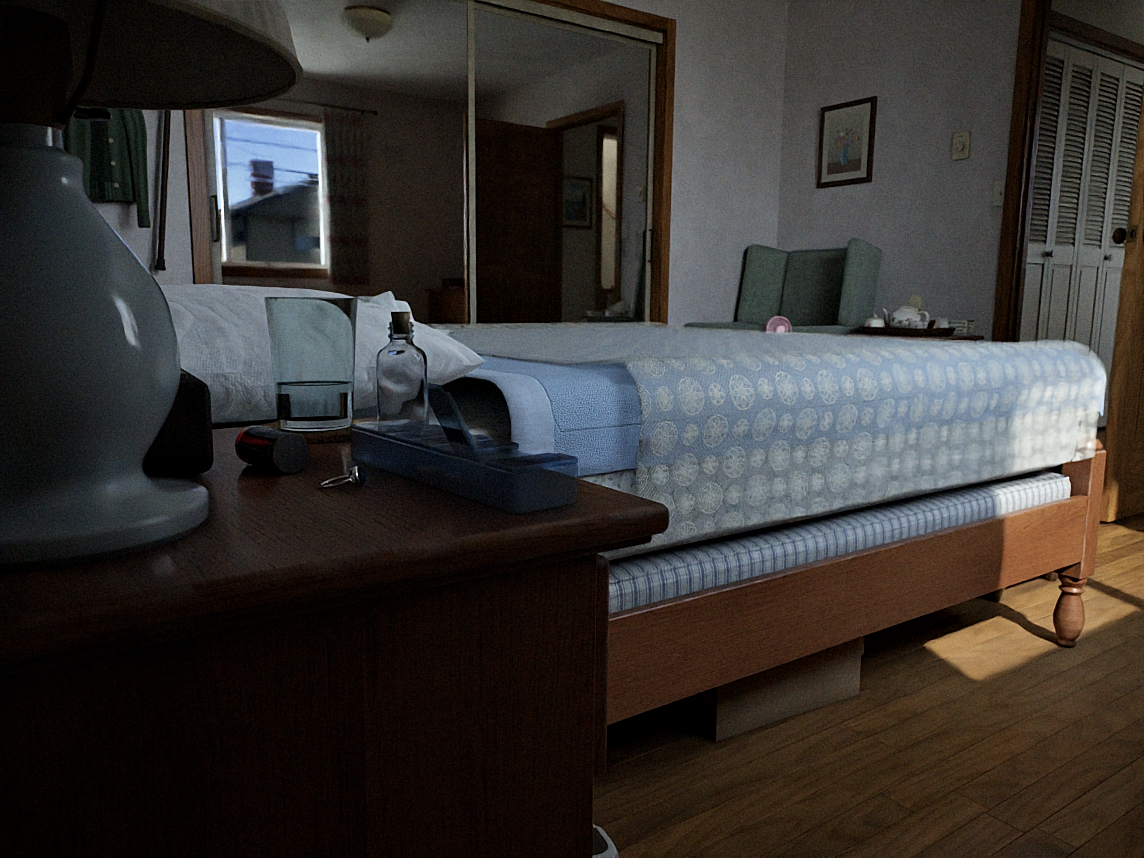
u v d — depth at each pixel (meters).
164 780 0.357
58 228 0.372
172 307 0.830
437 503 0.476
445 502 0.478
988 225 3.966
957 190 4.073
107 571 0.355
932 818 1.241
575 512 0.459
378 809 0.417
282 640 0.379
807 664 1.532
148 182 3.069
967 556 1.538
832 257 4.575
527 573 0.451
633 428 1.056
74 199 0.386
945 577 1.504
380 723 0.412
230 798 0.374
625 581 1.109
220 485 0.515
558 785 0.481
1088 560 1.817
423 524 0.432
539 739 0.469
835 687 1.586
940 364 1.408
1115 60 4.670
